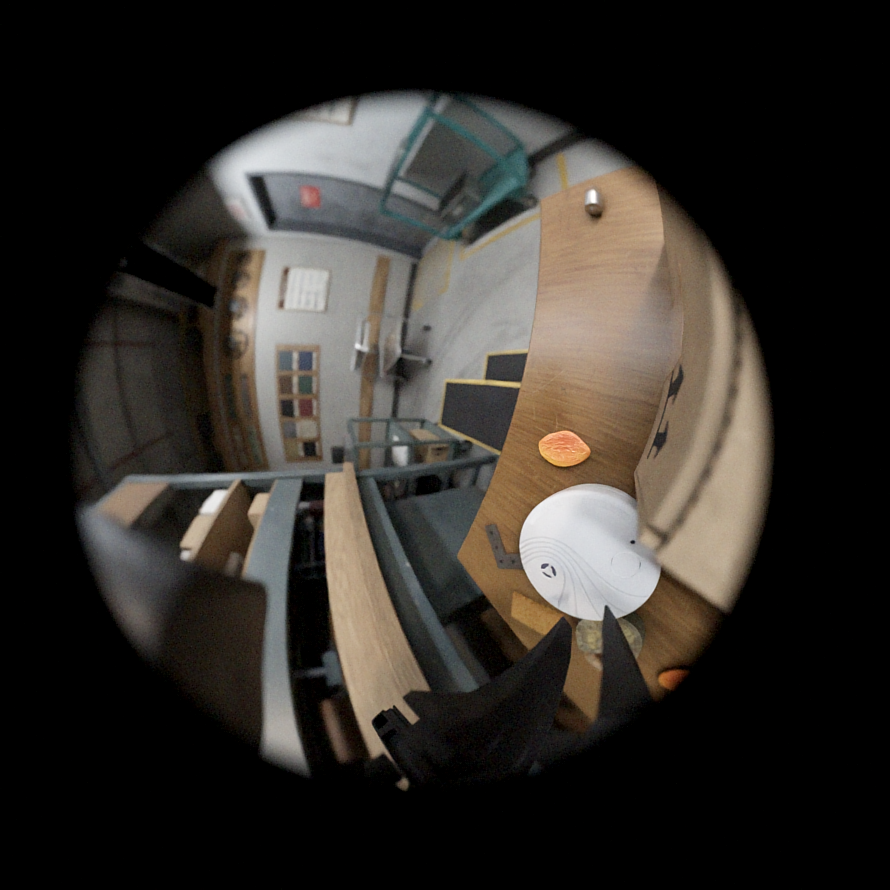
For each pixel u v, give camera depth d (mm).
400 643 174
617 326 66
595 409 94
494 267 814
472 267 984
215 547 240
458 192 552
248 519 440
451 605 376
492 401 479
